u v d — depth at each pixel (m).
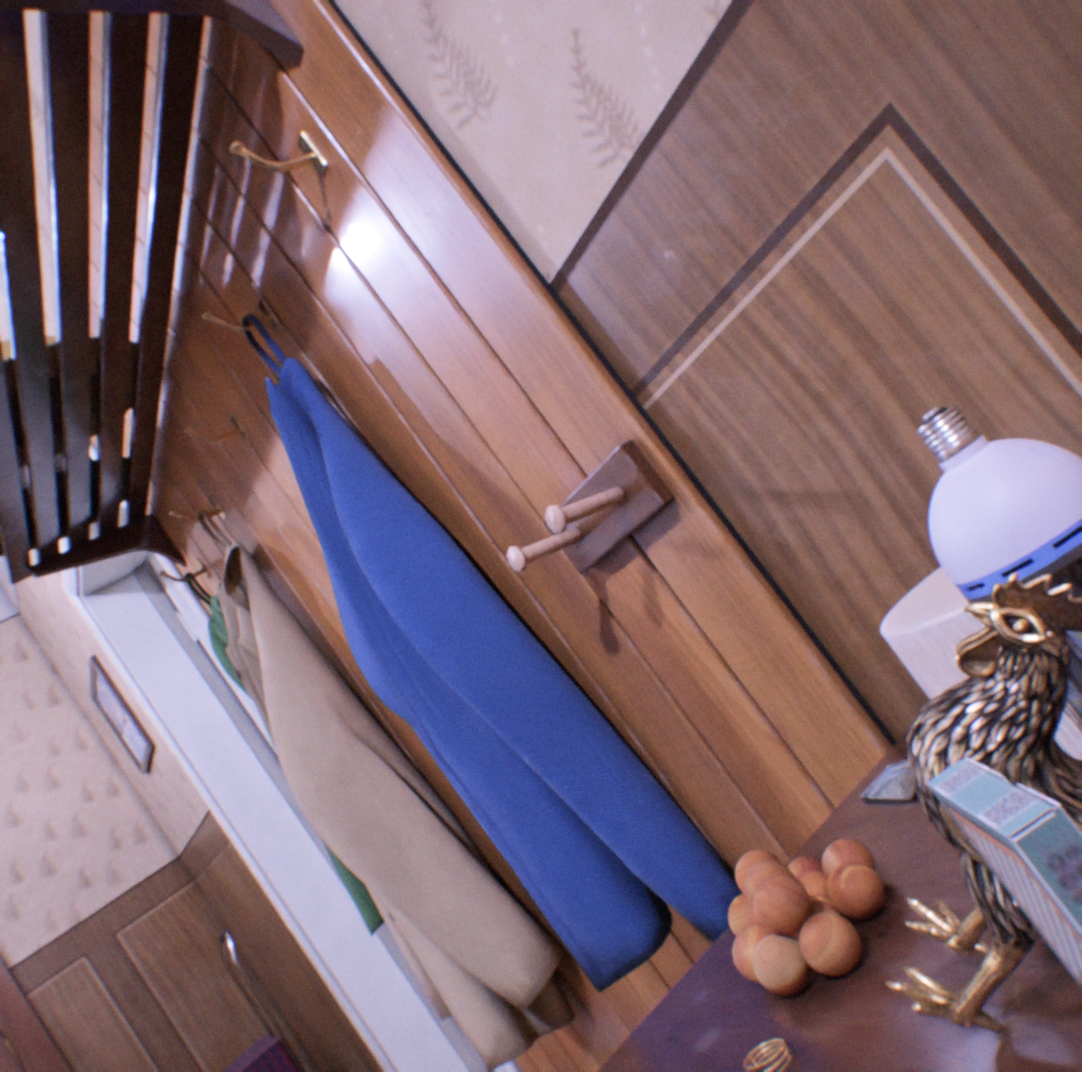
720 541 0.720
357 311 0.942
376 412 1.007
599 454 0.775
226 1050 3.639
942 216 0.505
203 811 2.967
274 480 1.295
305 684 1.372
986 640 0.276
